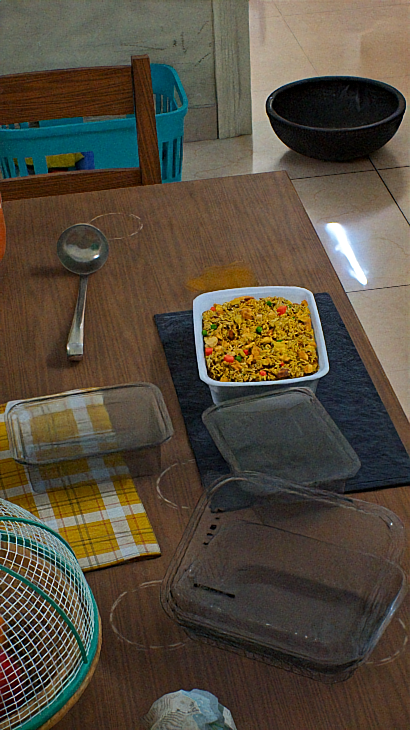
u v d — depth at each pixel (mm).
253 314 1840
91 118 4131
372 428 1724
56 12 3961
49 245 2140
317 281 2021
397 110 4002
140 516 1613
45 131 3727
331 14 5019
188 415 1763
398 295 3458
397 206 3831
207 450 1702
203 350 1793
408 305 3419
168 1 3995
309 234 2133
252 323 1825
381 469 1659
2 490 1661
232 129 4216
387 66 4616
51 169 3946
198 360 1767
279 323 1816
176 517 1611
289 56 4719
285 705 1374
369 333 3326
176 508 1624
